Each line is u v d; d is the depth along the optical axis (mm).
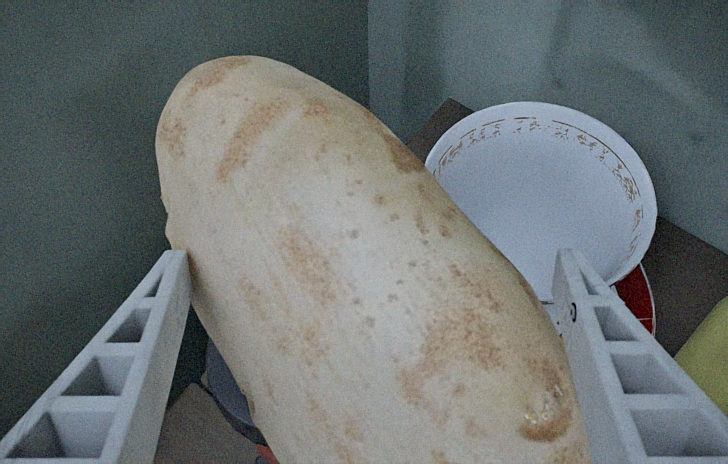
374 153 162
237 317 164
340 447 155
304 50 498
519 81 493
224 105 166
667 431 131
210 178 164
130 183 425
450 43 509
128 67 376
